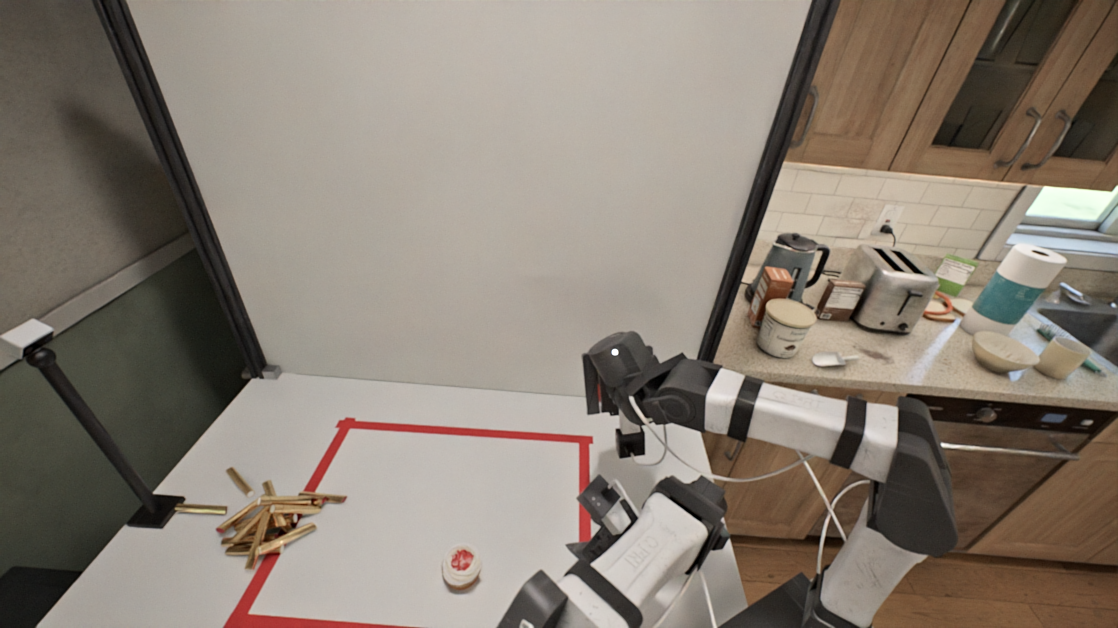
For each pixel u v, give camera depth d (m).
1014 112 1.121
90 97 1.165
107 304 1.255
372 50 0.727
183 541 0.786
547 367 1.100
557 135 0.793
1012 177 1.207
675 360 0.592
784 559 1.740
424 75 0.746
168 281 1.444
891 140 1.165
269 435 0.980
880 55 1.061
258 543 0.765
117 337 1.292
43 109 1.065
